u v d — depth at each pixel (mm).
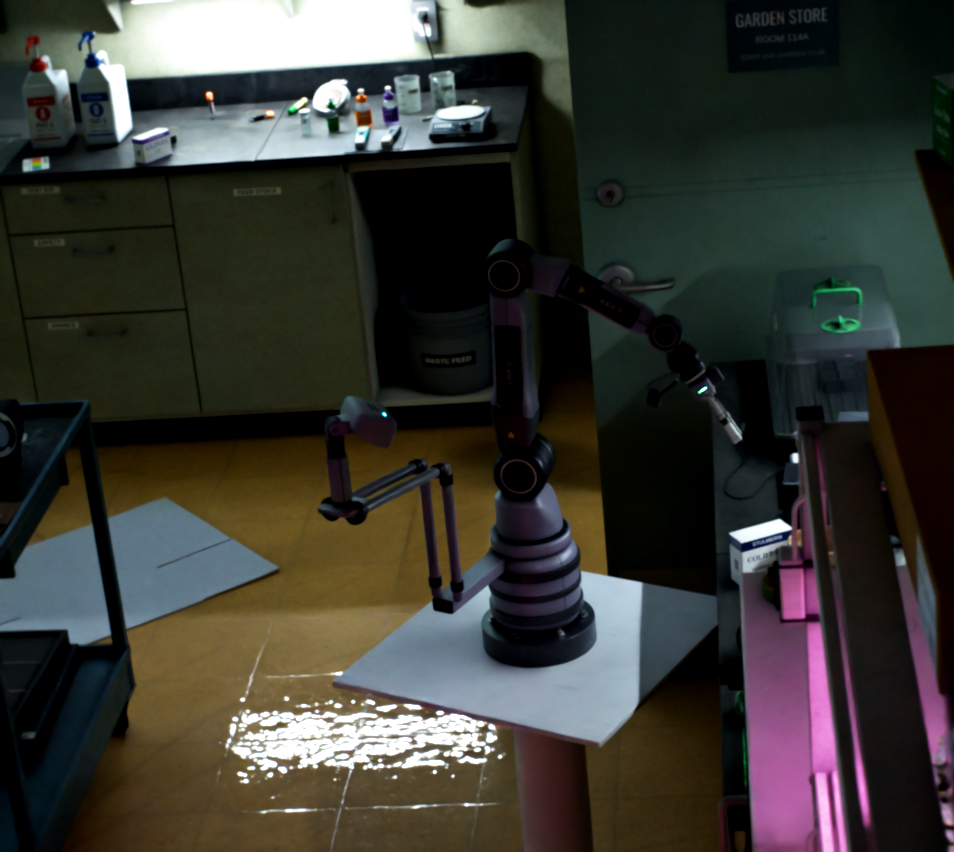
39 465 4975
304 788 5241
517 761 4245
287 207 6779
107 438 7216
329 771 5300
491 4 7149
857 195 5062
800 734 2751
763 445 4525
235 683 5723
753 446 4525
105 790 5312
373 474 6820
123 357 7006
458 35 7195
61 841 4876
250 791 5251
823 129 5011
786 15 4918
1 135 7220
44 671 5234
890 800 1652
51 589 6290
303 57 7261
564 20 7151
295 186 6752
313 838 5048
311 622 5987
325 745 5408
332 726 5486
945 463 1949
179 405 7054
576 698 3970
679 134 5040
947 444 1984
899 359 2170
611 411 5306
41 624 6102
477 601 4336
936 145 4553
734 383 4829
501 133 6732
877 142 5013
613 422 5317
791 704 2816
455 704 3989
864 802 2348
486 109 6820
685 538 5417
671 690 5499
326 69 7249
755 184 5071
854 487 2136
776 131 5021
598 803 5074
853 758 1709
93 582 6306
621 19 4952
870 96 4975
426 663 4133
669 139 5046
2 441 4916
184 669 5814
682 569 5447
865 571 1980
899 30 4915
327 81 7263
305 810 5156
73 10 7261
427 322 6917
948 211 4248
